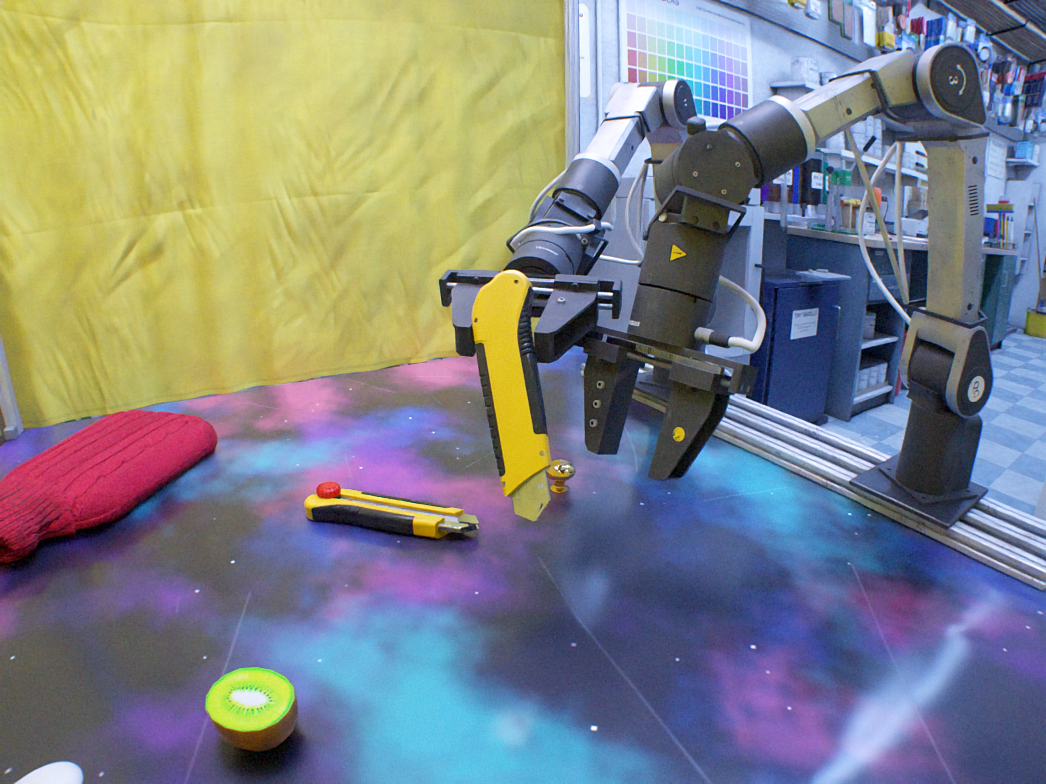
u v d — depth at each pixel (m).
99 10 0.667
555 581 0.483
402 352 1.083
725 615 0.432
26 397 0.758
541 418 0.413
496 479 0.659
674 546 0.528
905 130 3.397
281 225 0.913
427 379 1.002
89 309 0.782
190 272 0.863
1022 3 3.881
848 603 0.429
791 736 0.310
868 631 0.393
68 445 0.602
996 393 3.166
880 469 0.593
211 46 0.760
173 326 0.866
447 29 0.942
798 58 2.645
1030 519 0.481
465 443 0.752
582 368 1.013
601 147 0.635
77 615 0.391
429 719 0.340
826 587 0.453
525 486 0.415
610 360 0.458
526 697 0.360
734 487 0.633
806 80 2.664
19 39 0.635
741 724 0.325
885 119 0.469
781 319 2.325
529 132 1.087
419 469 0.682
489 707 0.351
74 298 0.767
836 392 2.781
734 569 0.489
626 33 2.275
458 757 0.311
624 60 2.309
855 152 0.468
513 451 0.412
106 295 0.792
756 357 2.414
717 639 0.406
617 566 0.502
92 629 0.379
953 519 0.485
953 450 0.510
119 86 0.714
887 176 3.586
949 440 0.507
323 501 0.569
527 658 0.396
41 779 0.235
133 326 0.833
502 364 0.423
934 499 0.518
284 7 0.799
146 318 0.845
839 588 0.449
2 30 0.626
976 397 0.480
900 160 0.495
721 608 0.441
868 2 2.783
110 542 0.498
